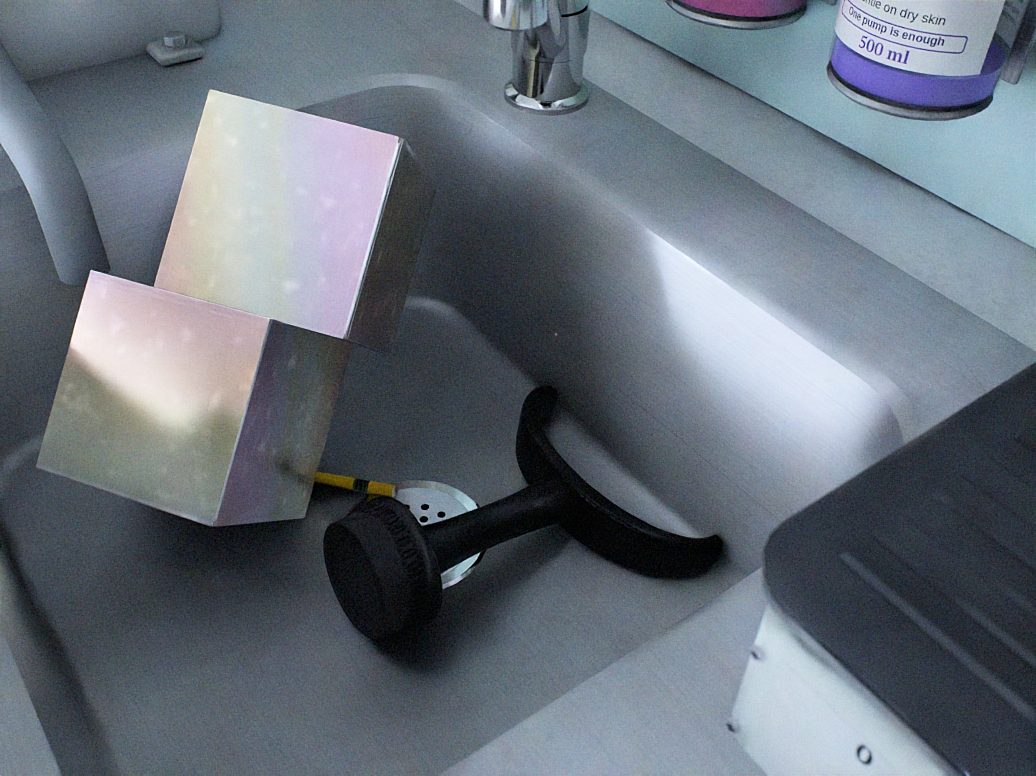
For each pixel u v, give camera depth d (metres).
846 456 0.456
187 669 0.502
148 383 0.490
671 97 0.621
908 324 0.456
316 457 0.570
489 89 0.616
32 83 0.604
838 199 0.538
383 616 0.480
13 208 0.533
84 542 0.558
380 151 0.495
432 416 0.641
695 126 0.594
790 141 0.584
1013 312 0.469
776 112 0.610
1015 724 0.210
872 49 0.428
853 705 0.240
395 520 0.491
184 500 0.481
